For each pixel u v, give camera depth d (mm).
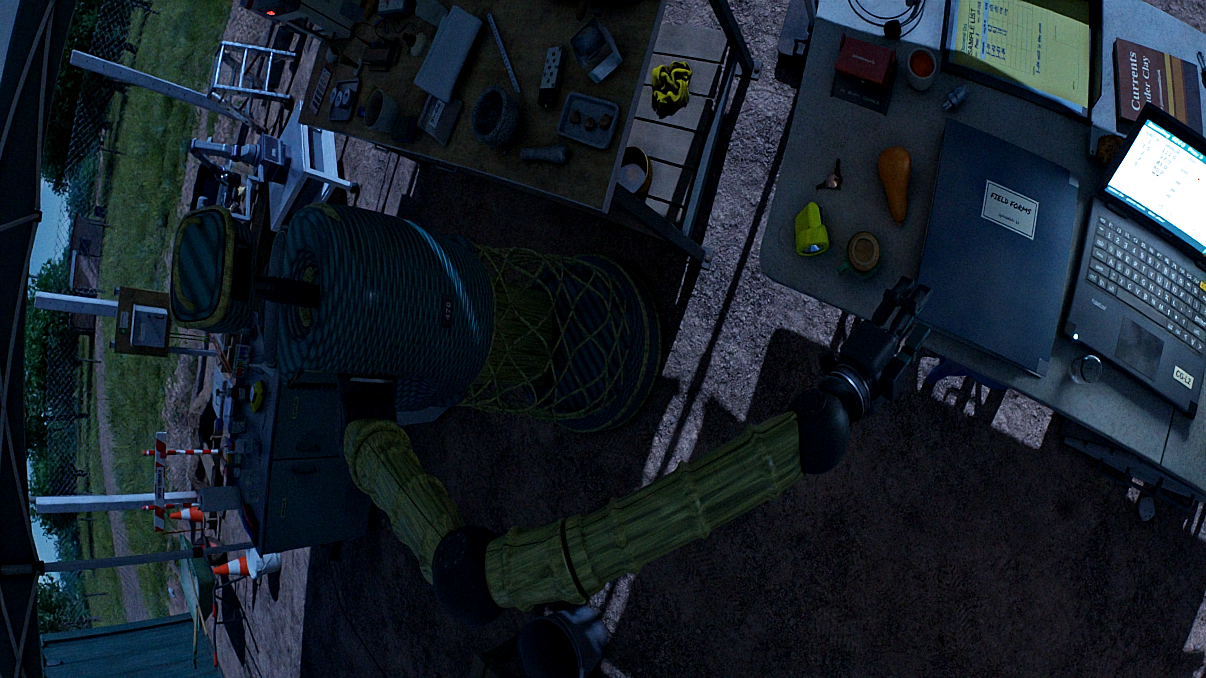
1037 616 1105
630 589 1893
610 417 1804
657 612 1825
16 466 1300
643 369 1759
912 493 1381
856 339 583
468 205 2508
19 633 1127
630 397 1777
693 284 1840
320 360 871
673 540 554
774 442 545
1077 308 629
